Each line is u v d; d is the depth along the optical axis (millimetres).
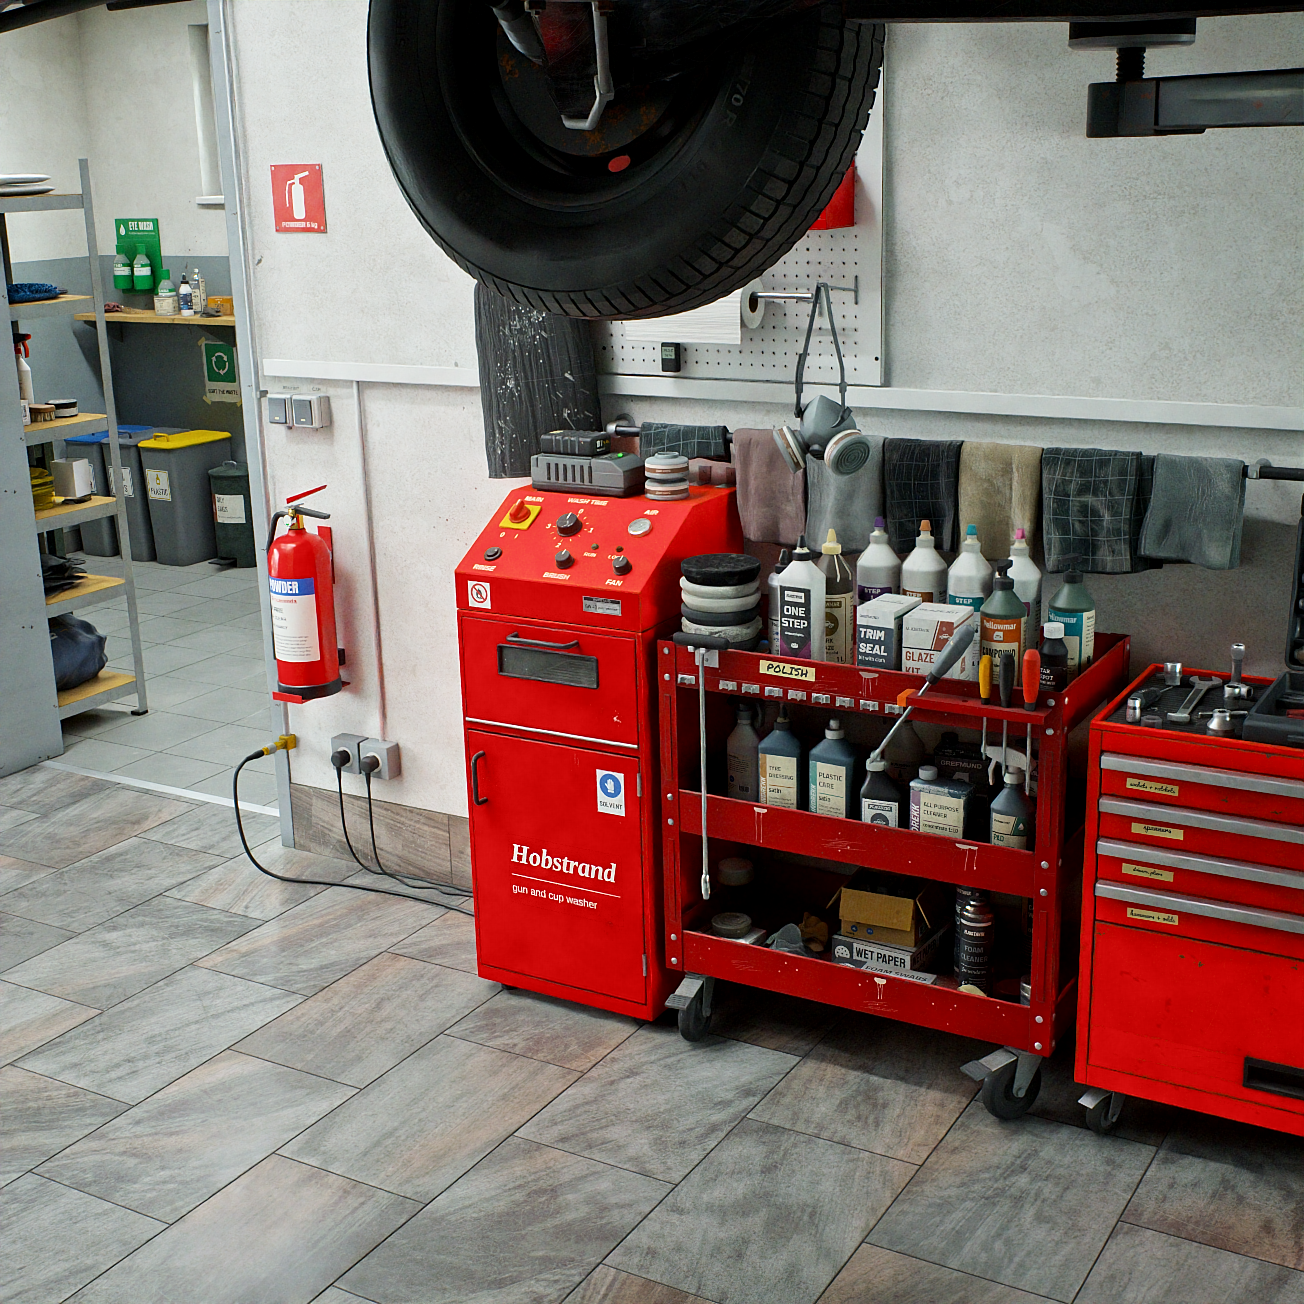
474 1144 3191
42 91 7658
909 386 3409
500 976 3732
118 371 8181
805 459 3336
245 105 4054
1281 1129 2965
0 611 5082
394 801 4361
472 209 2038
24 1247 2925
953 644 2991
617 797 3456
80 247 7934
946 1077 3373
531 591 3439
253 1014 3696
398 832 4367
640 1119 3258
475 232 2037
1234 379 3101
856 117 1904
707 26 1745
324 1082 3418
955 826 3151
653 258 1925
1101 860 3008
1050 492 3220
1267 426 3068
